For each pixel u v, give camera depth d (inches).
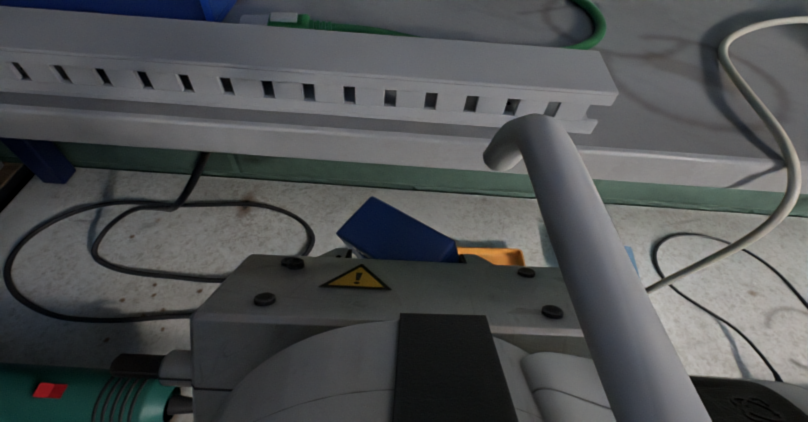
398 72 5.69
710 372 15.18
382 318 4.83
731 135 6.63
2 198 18.92
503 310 5.14
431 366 2.88
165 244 17.40
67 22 6.05
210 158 19.36
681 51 8.33
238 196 19.32
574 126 6.31
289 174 20.04
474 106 6.60
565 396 2.96
